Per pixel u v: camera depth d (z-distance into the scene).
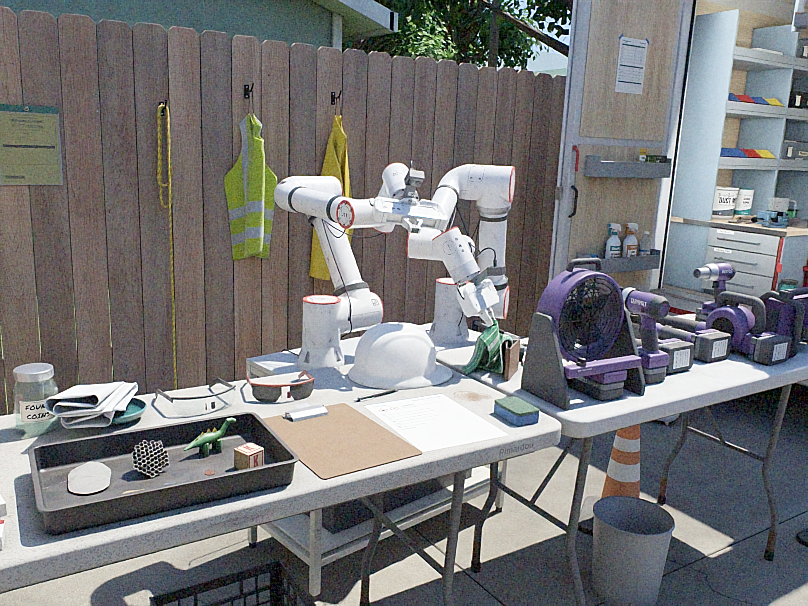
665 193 4.244
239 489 1.212
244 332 3.525
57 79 2.860
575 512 1.876
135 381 3.282
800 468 3.155
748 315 2.208
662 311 1.870
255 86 3.300
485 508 2.203
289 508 1.238
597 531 2.141
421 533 2.503
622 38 3.704
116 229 3.100
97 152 2.995
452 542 1.646
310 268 3.627
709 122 4.182
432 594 2.163
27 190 2.883
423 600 2.133
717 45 4.099
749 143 4.642
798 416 3.794
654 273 4.344
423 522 2.573
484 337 1.895
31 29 2.777
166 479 1.257
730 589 2.251
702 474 3.055
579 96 3.635
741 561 2.409
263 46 3.281
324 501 1.275
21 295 2.951
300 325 3.684
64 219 2.980
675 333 2.237
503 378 1.896
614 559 2.094
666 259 4.526
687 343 2.013
